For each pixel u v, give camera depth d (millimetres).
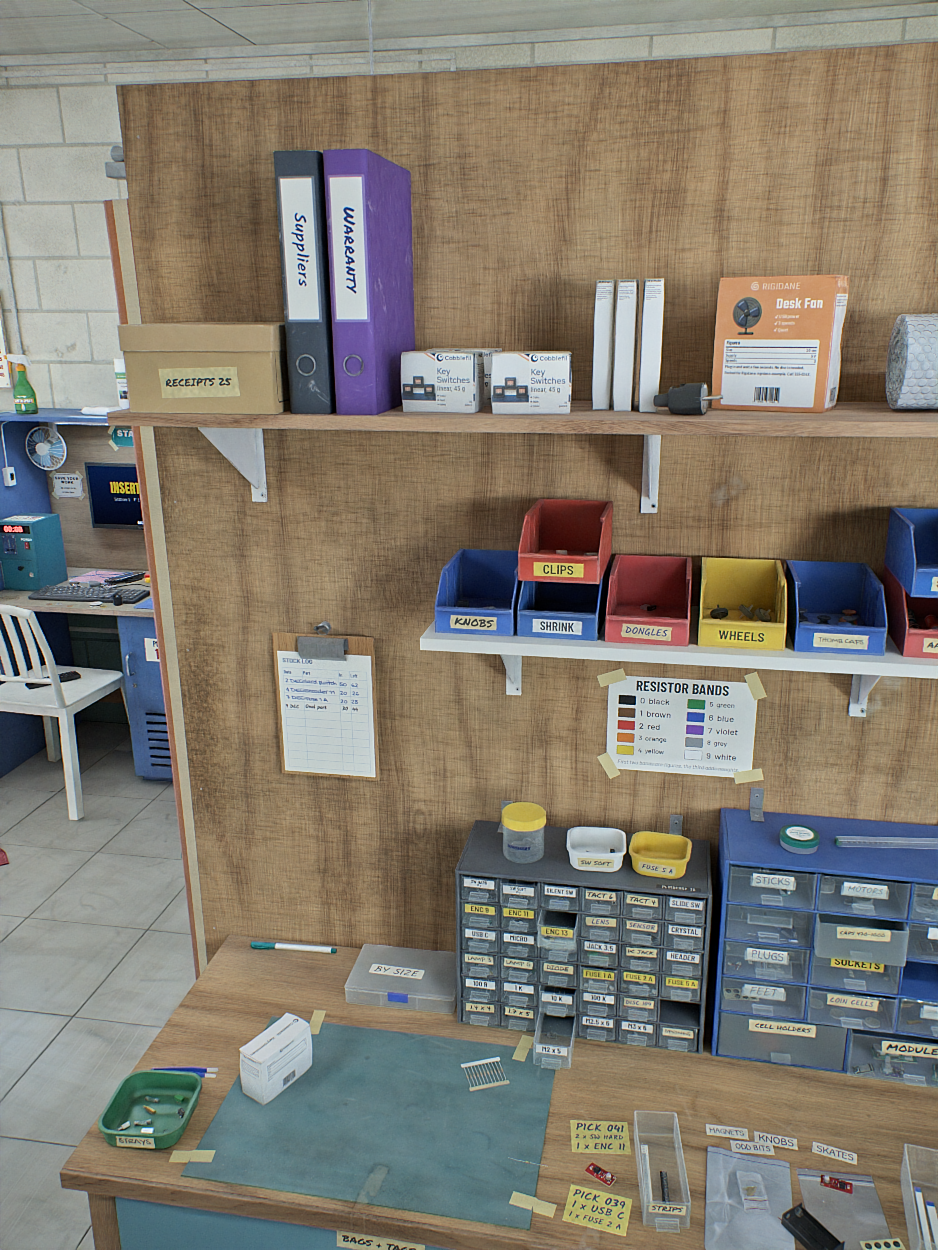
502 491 1441
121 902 3306
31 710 3810
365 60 3672
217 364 1221
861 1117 1361
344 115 1333
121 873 3474
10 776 4201
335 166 1139
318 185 1153
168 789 4071
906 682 1414
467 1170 1277
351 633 1551
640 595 1423
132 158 1401
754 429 1123
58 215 4060
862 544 1370
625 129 1276
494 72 1285
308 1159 1296
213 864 1726
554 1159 1295
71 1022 2762
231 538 1541
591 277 1334
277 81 1337
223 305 1437
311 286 1183
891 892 1414
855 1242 1184
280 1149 1311
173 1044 1500
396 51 3654
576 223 1319
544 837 1544
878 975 1426
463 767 1583
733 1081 1421
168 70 3810
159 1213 1291
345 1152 1305
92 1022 2760
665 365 1349
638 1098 1391
